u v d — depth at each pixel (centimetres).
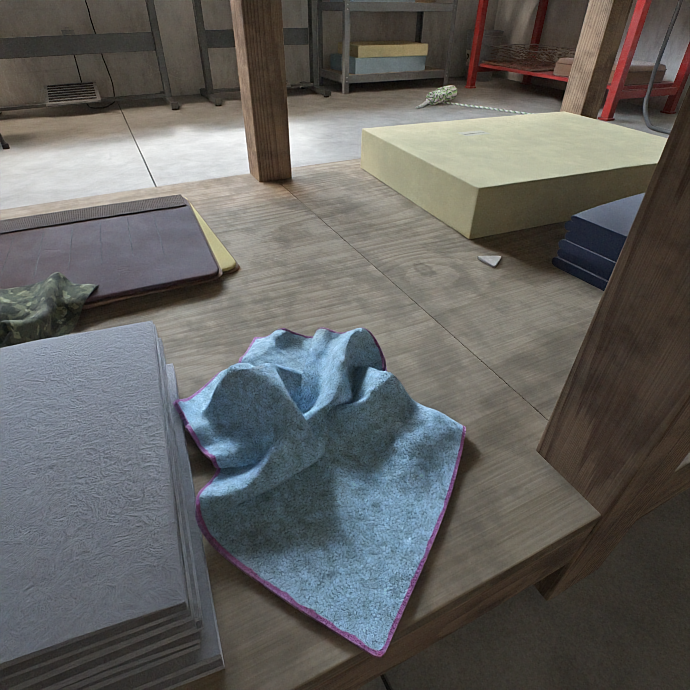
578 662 46.1
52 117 261.1
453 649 47.1
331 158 191.5
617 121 258.3
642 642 47.5
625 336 33.3
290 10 317.9
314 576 35.3
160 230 83.2
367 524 38.8
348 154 196.6
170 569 27.7
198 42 281.7
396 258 79.2
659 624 48.9
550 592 49.7
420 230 88.8
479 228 84.8
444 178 87.9
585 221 69.9
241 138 218.7
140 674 29.0
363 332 55.2
